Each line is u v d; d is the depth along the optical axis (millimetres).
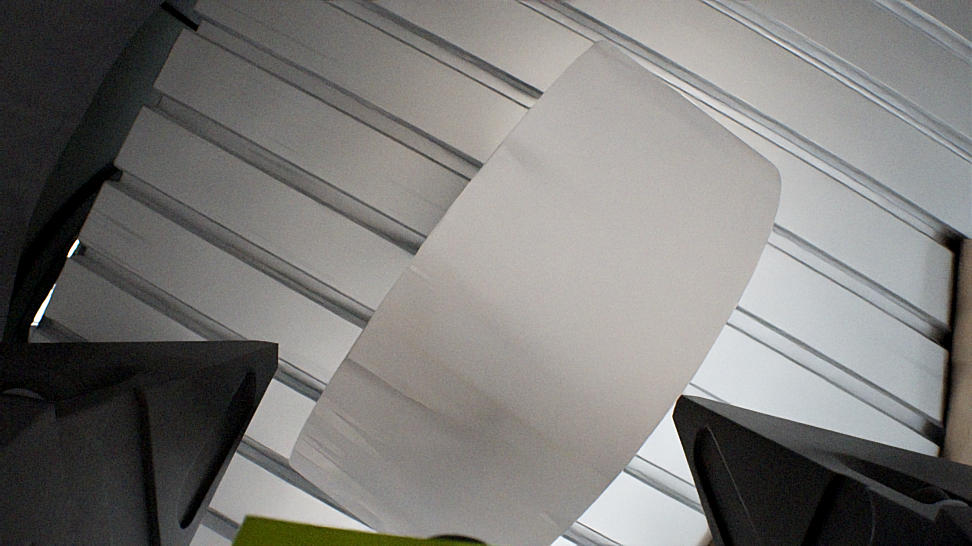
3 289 306
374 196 304
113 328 312
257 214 307
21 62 253
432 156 315
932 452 301
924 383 300
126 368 72
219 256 308
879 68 294
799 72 295
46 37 258
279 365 322
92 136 527
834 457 74
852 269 299
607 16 297
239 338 322
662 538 307
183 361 81
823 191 297
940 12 291
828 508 67
